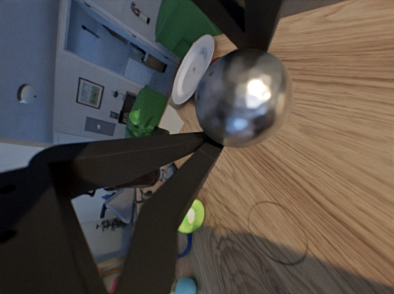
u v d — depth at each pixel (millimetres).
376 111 85
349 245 82
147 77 5718
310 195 105
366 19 98
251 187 150
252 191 148
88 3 1856
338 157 97
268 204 131
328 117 106
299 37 140
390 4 89
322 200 99
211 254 175
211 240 181
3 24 1101
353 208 85
